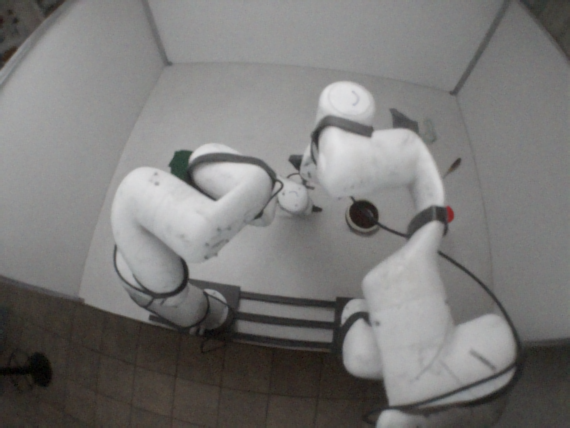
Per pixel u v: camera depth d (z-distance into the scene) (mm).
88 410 1351
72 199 807
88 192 895
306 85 1235
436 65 1130
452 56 1055
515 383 182
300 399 1483
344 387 1510
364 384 1514
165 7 989
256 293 857
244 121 1144
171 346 1594
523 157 759
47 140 648
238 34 1140
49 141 658
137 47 1018
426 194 305
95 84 820
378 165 307
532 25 605
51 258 712
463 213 990
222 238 361
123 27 876
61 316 1612
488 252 926
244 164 413
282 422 1420
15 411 1225
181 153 1050
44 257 678
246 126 1133
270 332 828
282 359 1585
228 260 917
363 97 331
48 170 674
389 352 235
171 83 1251
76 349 1527
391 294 246
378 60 1185
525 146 746
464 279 887
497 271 861
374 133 322
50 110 634
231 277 895
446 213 273
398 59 1154
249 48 1215
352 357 437
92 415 1340
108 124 956
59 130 693
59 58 608
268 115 1157
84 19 652
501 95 867
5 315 1517
